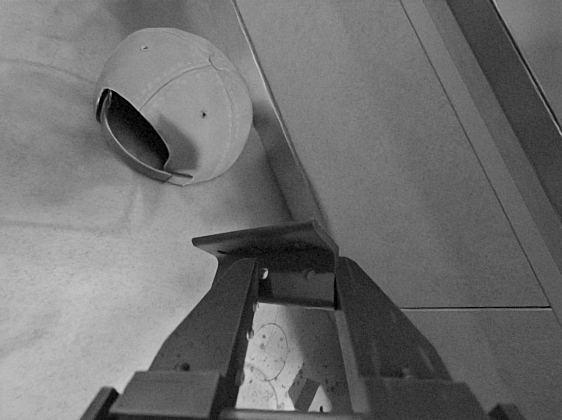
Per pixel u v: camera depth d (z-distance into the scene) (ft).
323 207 1.224
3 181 0.572
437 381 0.223
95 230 0.668
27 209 0.585
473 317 0.840
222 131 0.760
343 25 0.966
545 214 0.466
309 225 0.355
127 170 0.788
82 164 0.701
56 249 0.597
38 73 0.702
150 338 0.672
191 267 0.828
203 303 0.364
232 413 0.241
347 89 1.008
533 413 0.772
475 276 0.814
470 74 0.533
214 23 1.467
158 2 1.175
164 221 0.817
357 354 0.271
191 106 0.660
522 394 0.783
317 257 0.431
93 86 0.804
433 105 0.803
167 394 0.231
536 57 0.368
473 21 0.410
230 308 0.349
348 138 1.049
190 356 0.286
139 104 0.621
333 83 1.048
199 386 0.235
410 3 0.745
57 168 0.656
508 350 0.787
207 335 0.311
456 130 0.772
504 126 0.450
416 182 0.888
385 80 0.895
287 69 1.214
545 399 0.744
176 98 0.637
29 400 0.488
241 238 0.449
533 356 0.744
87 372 0.561
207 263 0.876
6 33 0.680
